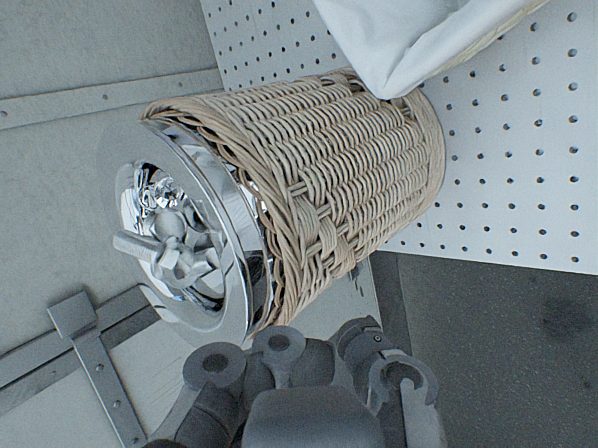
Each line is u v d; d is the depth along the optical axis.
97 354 0.664
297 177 0.261
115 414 0.692
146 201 0.321
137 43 0.703
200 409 0.123
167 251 0.257
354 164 0.297
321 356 0.146
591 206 0.334
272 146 0.255
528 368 1.215
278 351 0.146
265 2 0.481
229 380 0.133
